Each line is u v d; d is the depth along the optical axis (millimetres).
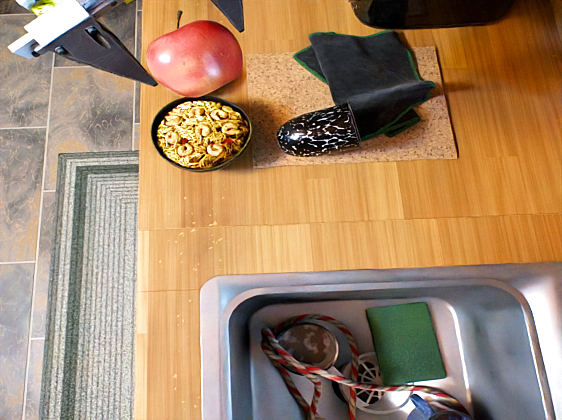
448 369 728
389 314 742
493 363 645
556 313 569
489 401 661
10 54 1721
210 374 547
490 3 635
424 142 633
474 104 655
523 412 580
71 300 1457
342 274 582
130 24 1762
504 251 595
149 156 630
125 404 1372
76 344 1419
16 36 1743
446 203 613
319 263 589
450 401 706
